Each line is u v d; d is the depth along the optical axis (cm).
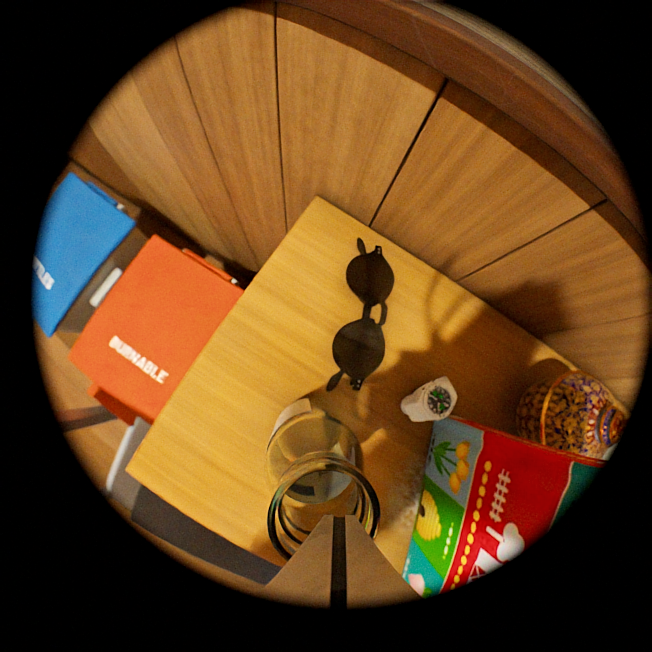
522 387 25.7
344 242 26.2
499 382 25.5
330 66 14.7
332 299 24.7
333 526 8.2
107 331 49.3
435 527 17.9
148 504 52.9
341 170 22.5
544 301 22.4
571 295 19.8
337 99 16.6
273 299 23.9
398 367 24.3
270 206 35.9
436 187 18.7
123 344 49.3
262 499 20.1
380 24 10.6
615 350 21.6
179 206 62.0
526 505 11.6
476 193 17.3
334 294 24.9
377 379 23.7
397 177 20.0
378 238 26.9
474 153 14.9
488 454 15.9
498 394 25.2
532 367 26.4
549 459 11.6
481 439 16.9
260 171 29.4
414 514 21.5
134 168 54.9
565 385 19.6
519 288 22.9
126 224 54.7
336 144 20.2
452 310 26.4
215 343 22.3
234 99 21.2
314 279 24.9
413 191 20.3
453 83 12.2
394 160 18.7
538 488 11.4
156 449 19.6
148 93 26.1
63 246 51.1
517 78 9.7
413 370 24.4
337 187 24.8
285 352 23.0
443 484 18.9
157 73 22.2
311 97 17.4
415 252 27.1
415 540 19.8
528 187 14.8
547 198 14.6
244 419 21.3
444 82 12.5
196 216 61.4
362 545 7.0
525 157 13.4
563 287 19.7
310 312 24.1
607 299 17.7
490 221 18.6
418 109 14.5
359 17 10.7
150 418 47.2
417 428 23.3
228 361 22.1
